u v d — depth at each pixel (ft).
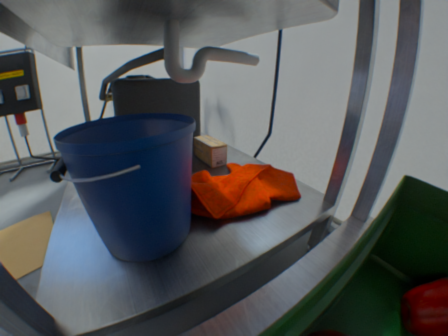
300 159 2.194
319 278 0.805
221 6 0.901
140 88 2.118
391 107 0.904
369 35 0.873
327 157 1.868
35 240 1.512
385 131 0.968
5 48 2.322
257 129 2.782
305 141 2.082
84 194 0.672
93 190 0.643
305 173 2.164
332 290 0.375
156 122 1.184
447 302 0.367
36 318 0.416
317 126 1.903
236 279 1.450
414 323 0.417
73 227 1.048
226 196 1.427
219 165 2.042
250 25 1.216
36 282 1.128
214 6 0.902
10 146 3.016
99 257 0.870
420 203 0.637
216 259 0.937
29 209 2.000
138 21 1.067
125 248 0.812
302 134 2.100
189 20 1.130
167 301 0.701
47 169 3.217
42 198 2.279
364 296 0.660
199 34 1.494
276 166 2.579
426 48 0.866
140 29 1.245
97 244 0.952
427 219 0.600
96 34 1.198
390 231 0.761
